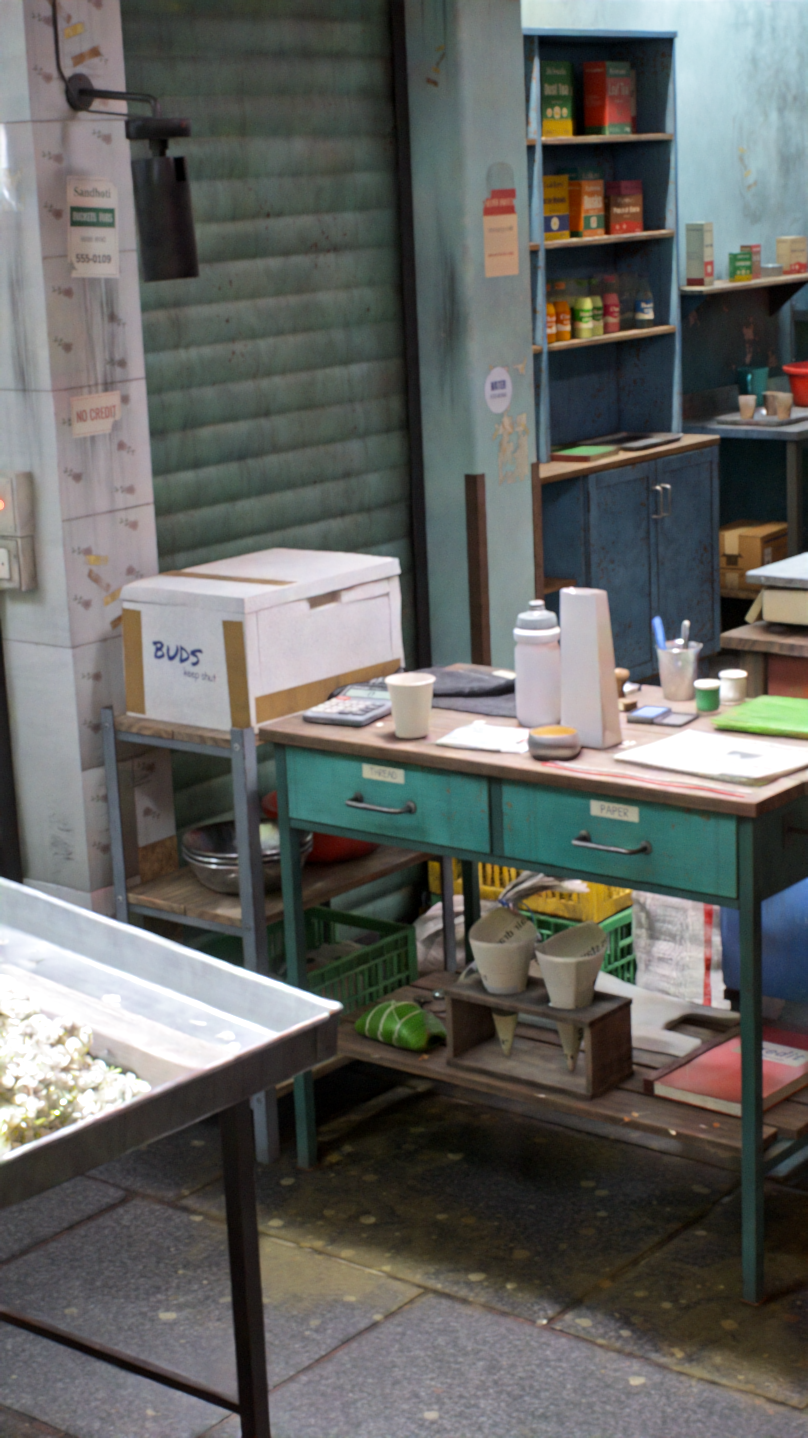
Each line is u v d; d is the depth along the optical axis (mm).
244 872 4027
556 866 3632
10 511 4097
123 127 4093
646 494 7249
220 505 4645
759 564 7877
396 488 5064
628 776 3522
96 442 4128
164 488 4507
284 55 4644
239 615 3972
